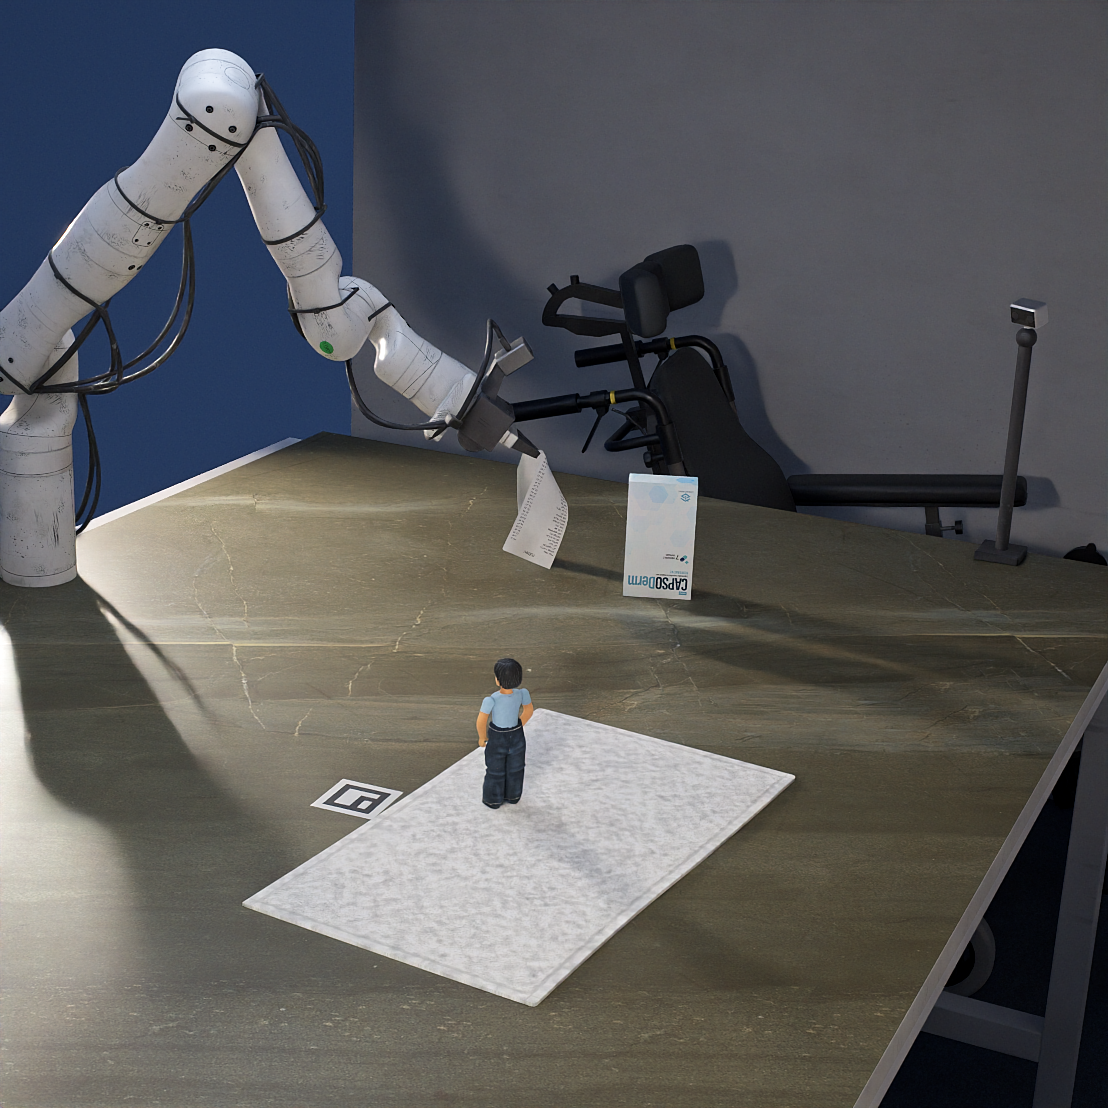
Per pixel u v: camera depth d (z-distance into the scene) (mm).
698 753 2037
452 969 1616
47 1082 1450
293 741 2034
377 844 1818
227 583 2473
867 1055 1527
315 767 1977
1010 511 2668
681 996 1597
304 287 2297
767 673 2262
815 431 4119
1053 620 2466
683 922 1712
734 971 1638
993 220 3840
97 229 2219
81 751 1991
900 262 3943
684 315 4176
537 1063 1499
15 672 2176
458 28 4222
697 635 2368
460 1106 1442
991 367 3920
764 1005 1590
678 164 4090
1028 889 3735
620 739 2063
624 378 4277
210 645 2275
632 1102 1456
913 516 4077
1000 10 3726
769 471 3610
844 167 3939
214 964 1615
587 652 2301
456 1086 1466
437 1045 1516
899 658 2323
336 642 2299
